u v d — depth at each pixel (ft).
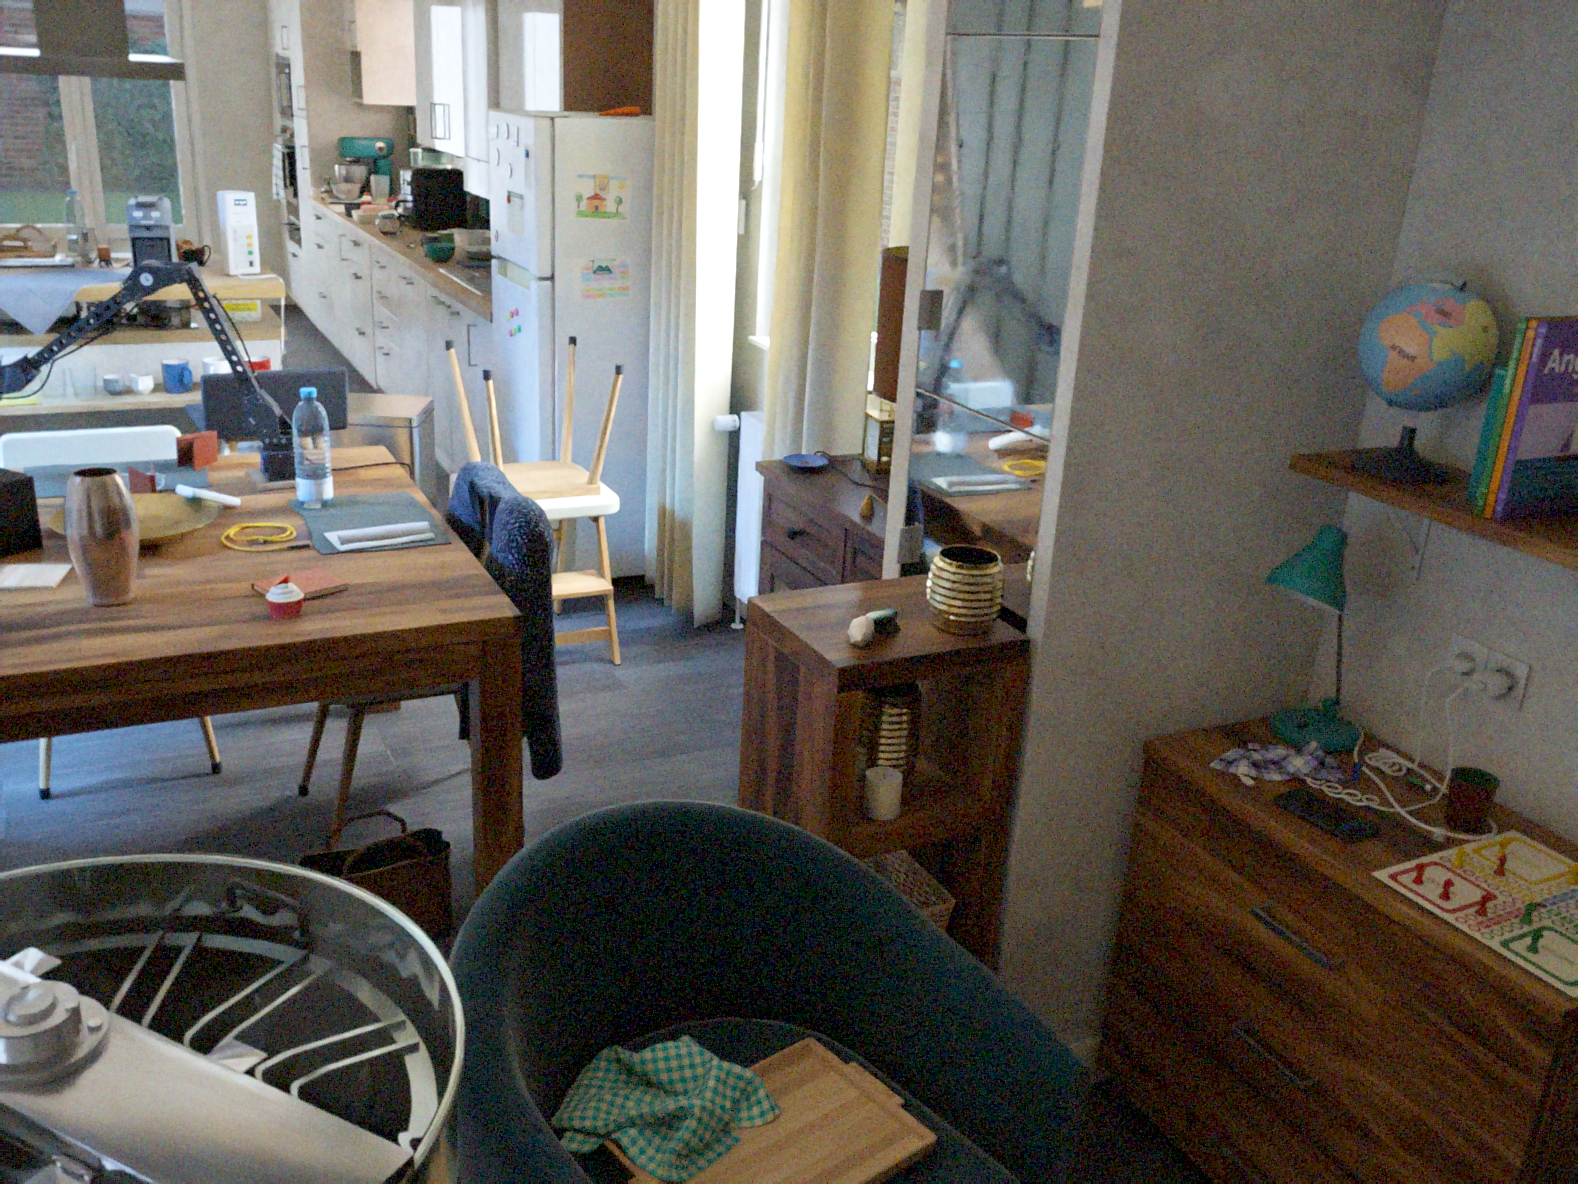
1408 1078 6.513
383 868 9.509
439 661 8.960
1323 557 7.436
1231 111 6.888
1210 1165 7.829
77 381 14.532
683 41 13.970
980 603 7.348
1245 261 7.245
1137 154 6.731
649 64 16.764
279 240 32.956
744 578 15.235
